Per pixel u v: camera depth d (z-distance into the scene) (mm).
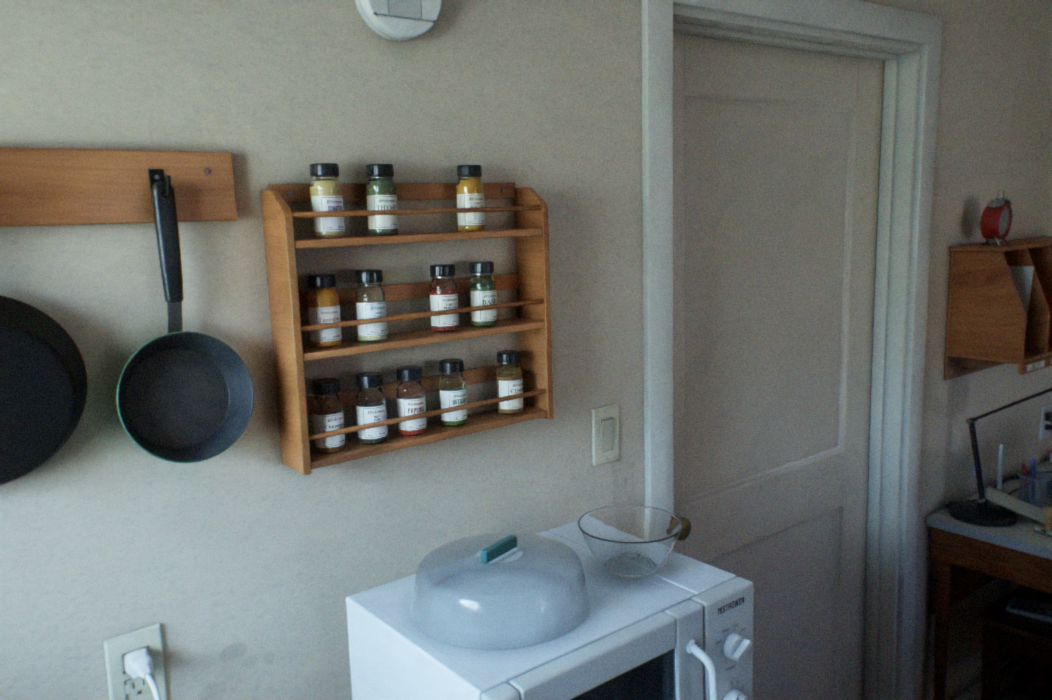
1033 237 2757
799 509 2275
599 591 1260
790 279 2164
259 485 1253
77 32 1052
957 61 2356
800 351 2224
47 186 1032
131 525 1150
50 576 1097
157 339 1099
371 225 1272
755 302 2087
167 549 1182
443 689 1074
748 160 2012
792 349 2202
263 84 1195
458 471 1471
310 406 1281
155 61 1108
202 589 1218
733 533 2109
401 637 1147
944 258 2435
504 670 1054
